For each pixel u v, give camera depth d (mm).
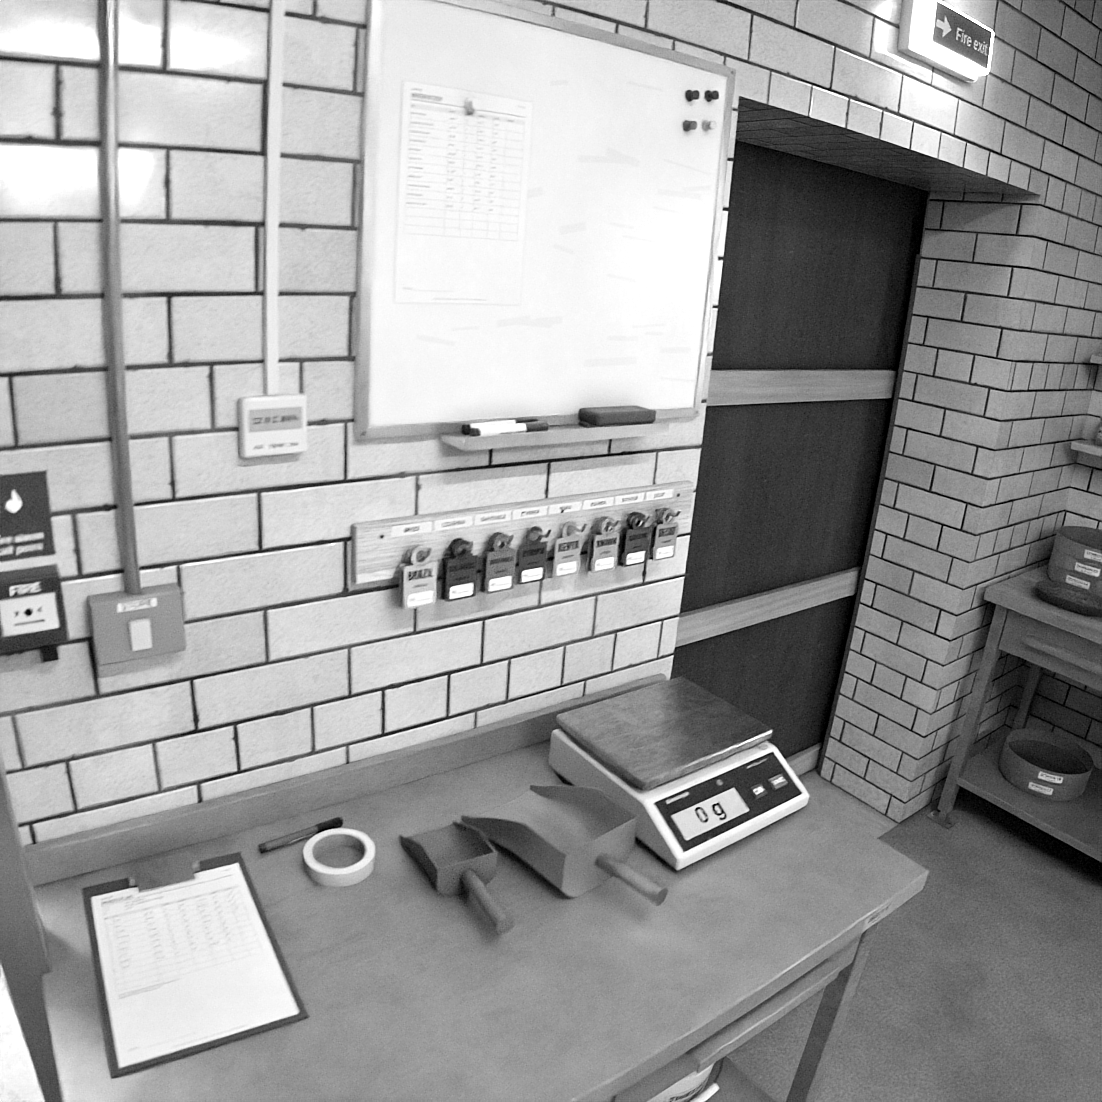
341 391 1156
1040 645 2373
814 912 1145
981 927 2263
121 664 1087
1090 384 2633
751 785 1341
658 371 1461
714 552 2357
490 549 1360
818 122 1552
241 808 1226
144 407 1009
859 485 2685
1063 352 2434
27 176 852
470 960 1035
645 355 1433
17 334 898
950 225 2331
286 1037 893
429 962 1026
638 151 1296
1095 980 2052
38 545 981
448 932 1079
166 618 1072
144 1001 911
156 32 878
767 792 1341
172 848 1177
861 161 1976
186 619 1123
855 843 1299
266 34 948
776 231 2122
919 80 1662
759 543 2464
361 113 1047
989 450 2340
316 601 1232
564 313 1312
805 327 2298
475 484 1331
